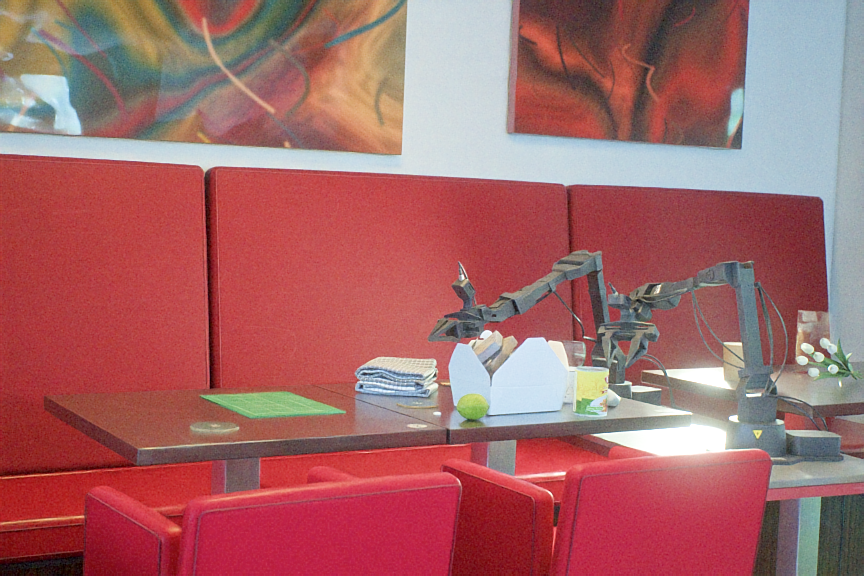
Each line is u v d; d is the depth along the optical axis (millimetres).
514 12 4571
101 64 3822
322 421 2717
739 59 5087
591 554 2275
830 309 5512
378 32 4276
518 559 2368
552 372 2942
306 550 1940
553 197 4628
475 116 4554
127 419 2650
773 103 5269
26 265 3670
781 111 5295
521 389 2904
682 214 4927
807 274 5246
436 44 4452
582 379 2920
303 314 4098
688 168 5067
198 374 3914
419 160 4453
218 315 3962
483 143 4579
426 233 4346
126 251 3822
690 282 3135
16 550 3158
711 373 3783
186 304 3907
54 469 3685
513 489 2390
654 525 2332
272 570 1916
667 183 5019
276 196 4080
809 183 5407
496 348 2920
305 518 1928
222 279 3972
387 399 3051
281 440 2500
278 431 2582
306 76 4158
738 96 5099
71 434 3708
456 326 3173
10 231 3654
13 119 3707
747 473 2427
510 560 2388
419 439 2657
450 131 4507
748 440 2932
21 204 3676
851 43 5416
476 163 4571
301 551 1936
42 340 3680
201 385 3917
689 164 5068
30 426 3650
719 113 5056
